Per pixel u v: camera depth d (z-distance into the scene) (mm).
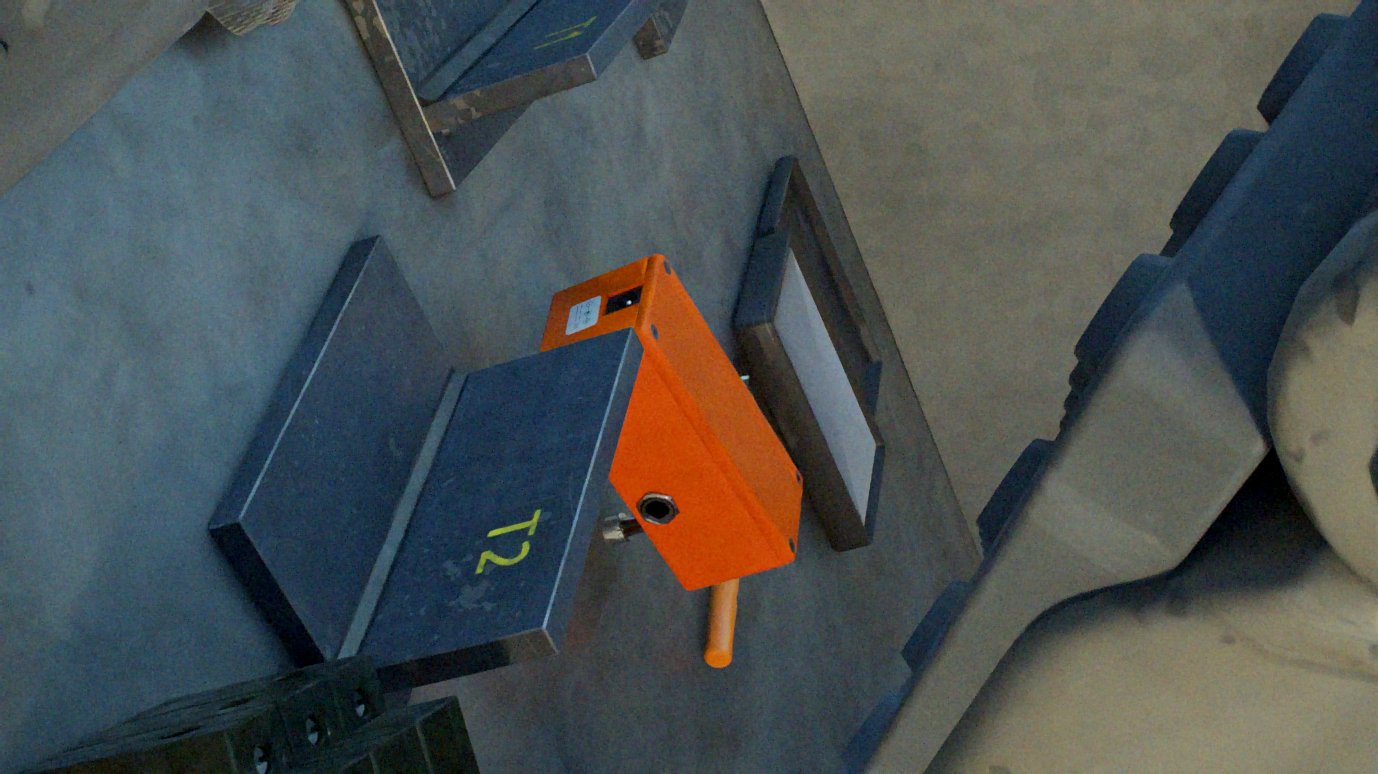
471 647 479
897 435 1032
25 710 400
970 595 53
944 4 988
